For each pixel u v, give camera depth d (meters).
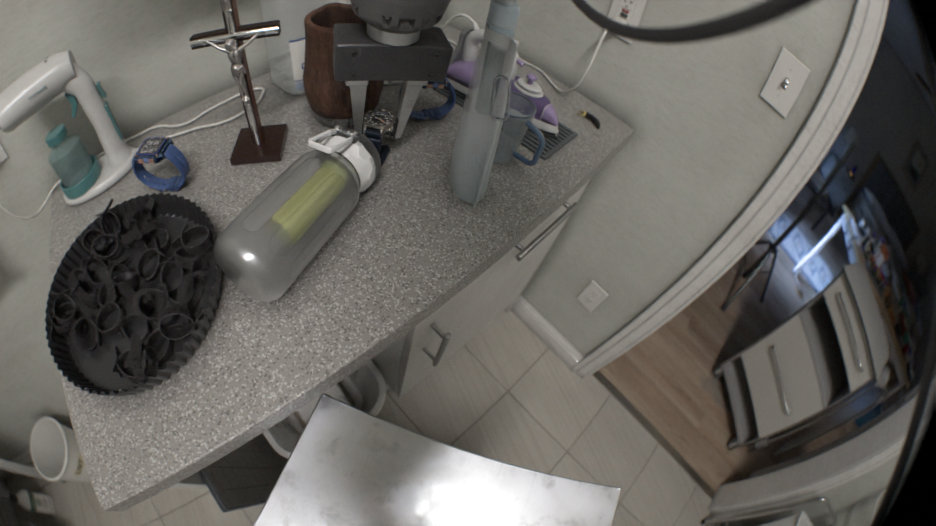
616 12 0.535
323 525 0.308
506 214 0.463
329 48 0.447
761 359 0.849
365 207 0.459
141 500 0.236
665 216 0.674
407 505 0.329
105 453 0.237
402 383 0.864
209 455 0.267
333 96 0.498
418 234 0.436
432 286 0.392
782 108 0.333
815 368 0.542
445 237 0.435
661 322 0.784
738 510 0.596
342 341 0.348
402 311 0.372
